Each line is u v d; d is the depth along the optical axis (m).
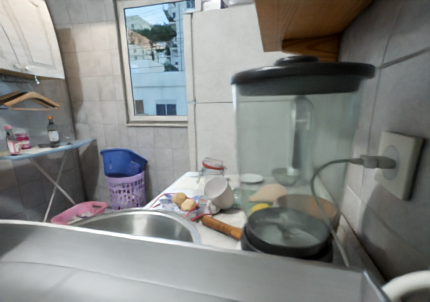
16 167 2.070
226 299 0.112
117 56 2.284
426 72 0.300
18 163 2.082
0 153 1.788
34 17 1.897
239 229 0.547
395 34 0.377
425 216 0.283
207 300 0.111
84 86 2.463
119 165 2.089
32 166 2.193
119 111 2.428
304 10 0.471
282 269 0.101
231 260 0.107
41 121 2.257
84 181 2.781
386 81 0.381
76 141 2.347
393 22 0.390
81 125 2.595
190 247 0.111
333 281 0.097
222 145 1.440
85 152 2.672
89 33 2.301
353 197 0.498
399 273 0.333
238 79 0.236
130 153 2.160
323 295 0.099
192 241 0.383
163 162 2.443
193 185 0.940
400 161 0.311
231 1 1.910
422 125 0.293
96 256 0.129
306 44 0.674
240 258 0.105
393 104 0.355
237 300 0.111
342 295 0.097
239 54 1.288
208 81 1.367
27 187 2.162
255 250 0.281
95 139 2.592
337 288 0.097
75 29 2.329
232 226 0.567
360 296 0.095
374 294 0.086
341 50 0.639
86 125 2.578
